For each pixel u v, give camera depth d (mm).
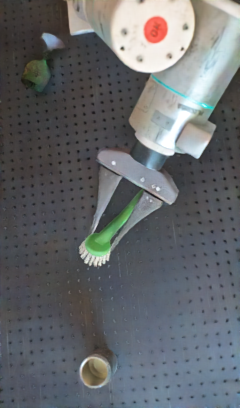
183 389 884
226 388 875
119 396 895
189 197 978
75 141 1045
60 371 922
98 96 1067
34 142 1058
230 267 930
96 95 1068
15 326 956
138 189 997
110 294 948
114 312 937
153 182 596
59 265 977
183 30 467
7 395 923
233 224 952
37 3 1155
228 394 871
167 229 967
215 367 886
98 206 640
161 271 946
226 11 469
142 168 594
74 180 1022
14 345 946
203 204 970
